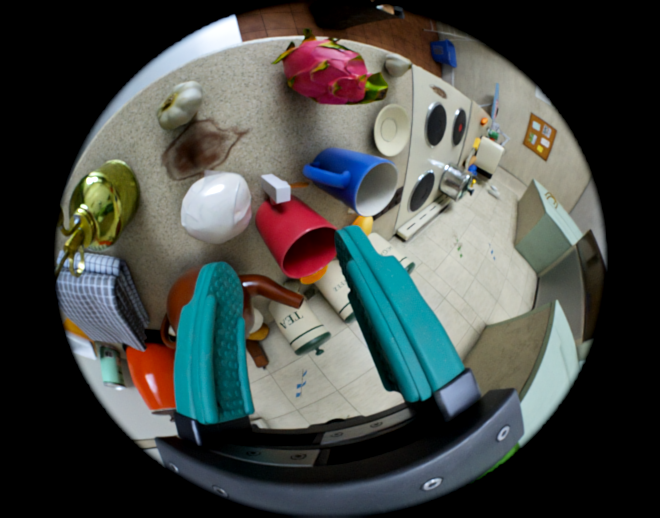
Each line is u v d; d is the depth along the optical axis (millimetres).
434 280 463
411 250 541
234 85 56
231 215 120
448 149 370
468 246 505
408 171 338
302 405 307
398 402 276
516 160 691
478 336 319
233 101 72
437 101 176
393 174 166
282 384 351
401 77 106
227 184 107
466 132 347
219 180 103
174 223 121
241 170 139
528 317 149
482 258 462
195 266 163
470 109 234
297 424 265
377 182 197
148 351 118
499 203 619
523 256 397
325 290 382
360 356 380
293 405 308
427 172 391
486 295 383
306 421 272
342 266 75
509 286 364
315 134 154
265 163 151
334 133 165
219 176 106
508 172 924
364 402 296
